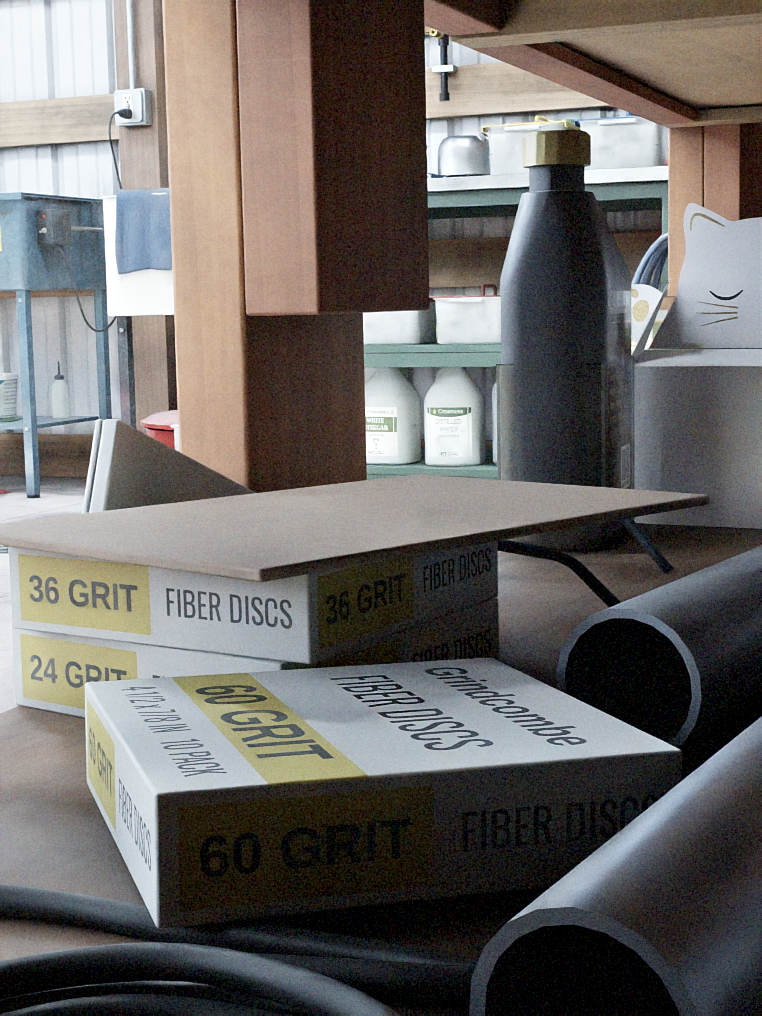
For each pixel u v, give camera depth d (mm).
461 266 4675
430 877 361
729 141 1658
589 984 308
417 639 551
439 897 362
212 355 742
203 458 751
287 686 452
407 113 808
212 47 722
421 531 520
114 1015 305
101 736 425
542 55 1149
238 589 501
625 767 373
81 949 316
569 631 675
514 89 4547
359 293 759
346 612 506
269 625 496
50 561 541
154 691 445
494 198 4019
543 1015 291
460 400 4187
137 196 4381
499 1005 280
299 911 352
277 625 494
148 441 651
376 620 522
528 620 699
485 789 363
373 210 772
